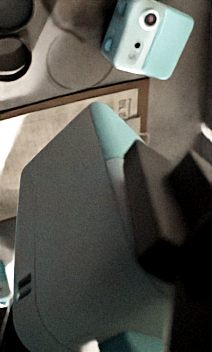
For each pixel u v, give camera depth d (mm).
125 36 320
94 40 363
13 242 595
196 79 473
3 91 365
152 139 536
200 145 599
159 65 364
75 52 366
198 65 453
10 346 72
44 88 386
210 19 397
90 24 345
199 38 416
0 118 387
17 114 394
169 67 372
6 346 71
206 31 411
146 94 455
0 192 479
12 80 339
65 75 384
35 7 304
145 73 366
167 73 377
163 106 490
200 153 613
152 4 300
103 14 341
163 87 461
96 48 373
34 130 422
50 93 395
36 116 407
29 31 323
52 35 338
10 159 441
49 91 392
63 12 321
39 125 419
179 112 513
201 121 552
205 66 460
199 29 404
